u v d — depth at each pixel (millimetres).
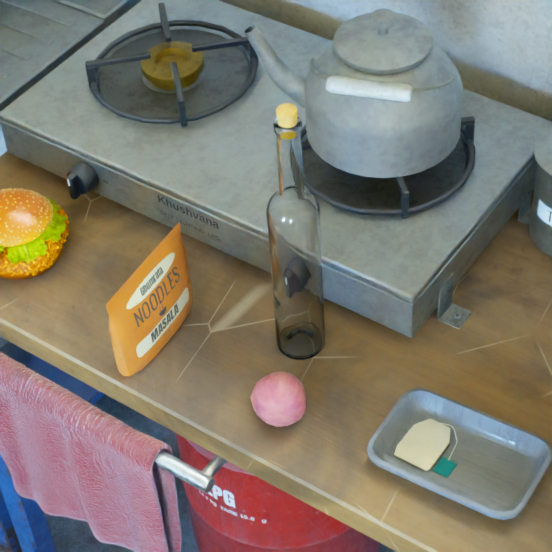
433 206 1533
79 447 1531
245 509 1953
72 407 1509
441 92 1472
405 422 1422
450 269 1500
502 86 1724
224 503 1967
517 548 1312
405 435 1403
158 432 2482
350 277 1481
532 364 1474
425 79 1459
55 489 1659
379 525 1345
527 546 1313
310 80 1513
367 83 1429
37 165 1721
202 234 1597
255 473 1430
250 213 1543
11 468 1693
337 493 1371
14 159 1767
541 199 1539
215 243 1593
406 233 1505
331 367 1488
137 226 1663
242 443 1422
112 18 1929
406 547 1341
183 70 1696
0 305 1583
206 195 1568
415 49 1454
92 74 1706
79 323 1556
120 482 1536
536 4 1609
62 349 1529
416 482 1349
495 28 1670
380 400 1452
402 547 1345
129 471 1497
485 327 1516
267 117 1661
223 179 1586
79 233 1661
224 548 2064
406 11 1741
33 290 1597
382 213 1517
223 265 1608
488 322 1520
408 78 1449
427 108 1462
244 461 1427
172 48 1730
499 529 1329
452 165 1576
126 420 2506
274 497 1916
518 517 1337
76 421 1505
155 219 1637
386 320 1489
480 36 1693
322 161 1595
